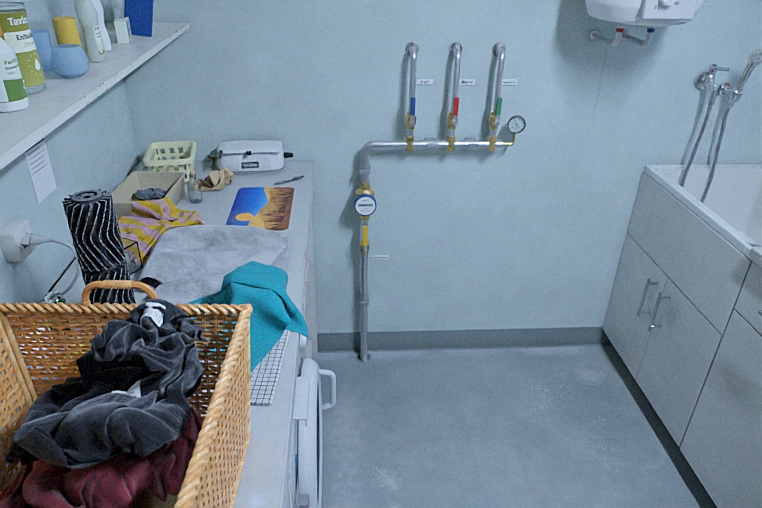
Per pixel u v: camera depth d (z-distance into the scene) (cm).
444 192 229.2
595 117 217.8
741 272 173.3
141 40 163.2
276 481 94.5
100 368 91.0
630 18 170.7
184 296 138.0
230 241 157.7
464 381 248.5
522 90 211.1
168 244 152.1
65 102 108.9
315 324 254.4
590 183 231.1
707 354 190.1
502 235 240.3
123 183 180.0
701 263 192.6
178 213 173.9
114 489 74.6
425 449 216.3
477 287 252.3
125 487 75.0
